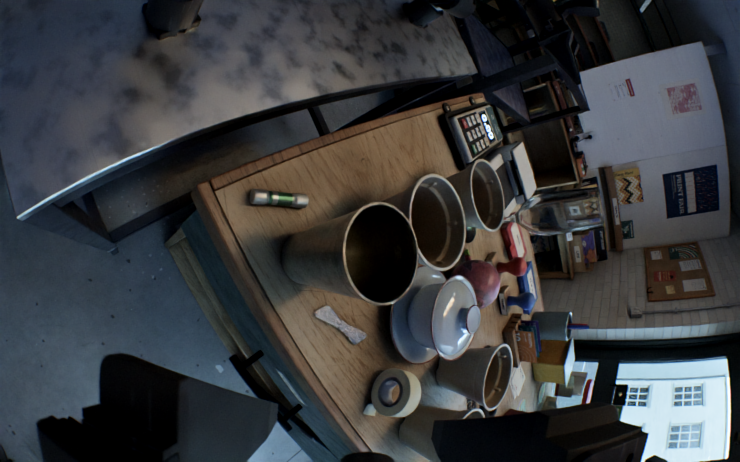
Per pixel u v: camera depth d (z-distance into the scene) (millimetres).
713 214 1362
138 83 222
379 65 447
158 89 236
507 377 371
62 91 169
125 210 845
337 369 289
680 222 1656
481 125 506
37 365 537
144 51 224
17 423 397
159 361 851
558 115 1457
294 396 390
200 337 966
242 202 248
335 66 387
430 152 432
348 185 326
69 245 697
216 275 345
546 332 605
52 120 165
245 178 252
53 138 167
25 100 142
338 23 401
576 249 2174
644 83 1497
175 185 972
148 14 208
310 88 356
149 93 230
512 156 493
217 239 244
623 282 1838
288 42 340
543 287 2400
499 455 68
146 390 57
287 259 254
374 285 232
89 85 188
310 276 225
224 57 284
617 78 1654
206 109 270
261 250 255
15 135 138
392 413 276
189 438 59
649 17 2306
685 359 1026
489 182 392
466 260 444
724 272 1091
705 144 1258
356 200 331
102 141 201
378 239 244
